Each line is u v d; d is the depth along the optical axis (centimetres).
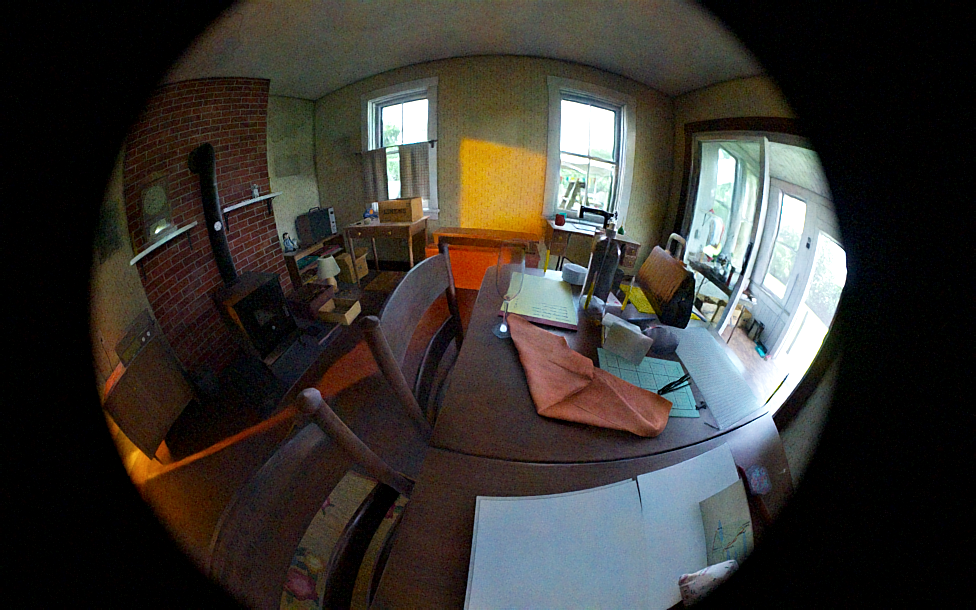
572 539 14.2
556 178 185.9
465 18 66.2
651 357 42.1
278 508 8.5
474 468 25.6
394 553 13.6
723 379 29.7
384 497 23.1
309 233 198.4
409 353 149.3
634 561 7.7
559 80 124.0
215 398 80.6
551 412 32.6
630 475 20.5
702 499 10.2
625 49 58.6
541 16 54.1
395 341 32.2
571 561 11.3
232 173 88.9
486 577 11.1
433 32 83.4
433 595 8.7
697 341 44.1
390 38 82.8
